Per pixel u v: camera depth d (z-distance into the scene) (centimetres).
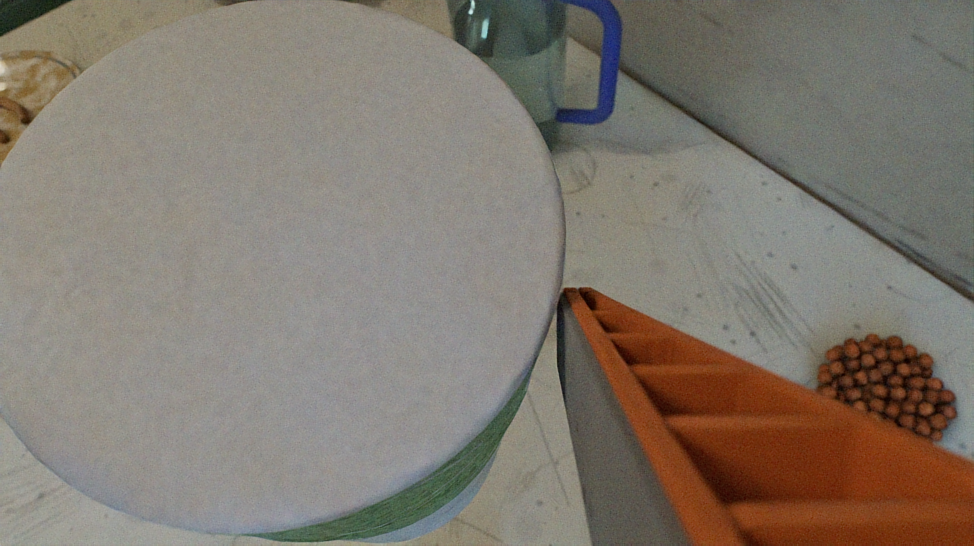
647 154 66.2
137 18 84.2
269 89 9.5
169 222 8.6
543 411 53.2
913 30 46.7
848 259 58.2
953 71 46.3
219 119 9.2
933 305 55.3
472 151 9.2
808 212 61.1
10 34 84.5
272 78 9.6
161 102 9.3
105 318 8.0
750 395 5.4
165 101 9.3
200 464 7.4
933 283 56.4
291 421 7.7
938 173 51.9
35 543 50.9
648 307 57.3
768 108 61.2
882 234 59.9
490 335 8.2
